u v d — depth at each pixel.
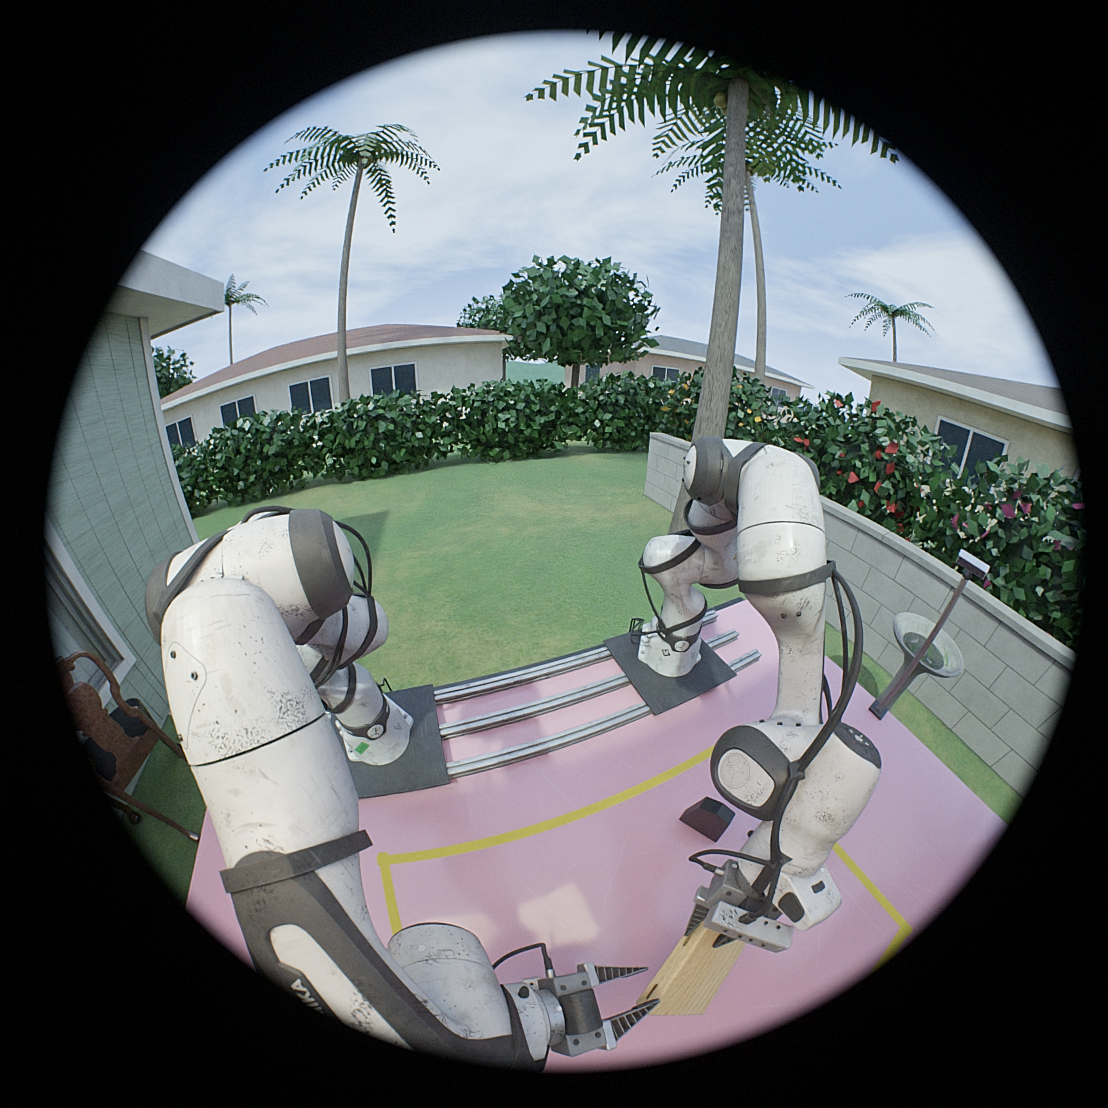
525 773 0.656
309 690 0.169
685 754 0.691
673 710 0.807
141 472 1.099
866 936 0.219
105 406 0.724
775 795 0.222
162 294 0.739
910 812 0.401
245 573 0.189
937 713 1.213
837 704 0.211
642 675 0.873
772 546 0.314
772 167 2.339
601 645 1.028
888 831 0.387
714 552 0.659
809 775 0.213
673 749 0.706
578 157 2.489
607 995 0.242
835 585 0.302
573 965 0.295
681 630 0.803
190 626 0.113
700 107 1.570
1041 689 0.589
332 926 0.072
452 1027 0.064
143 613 1.065
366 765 0.590
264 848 0.084
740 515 0.370
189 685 0.101
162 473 1.319
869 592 1.799
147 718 0.640
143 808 0.463
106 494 0.808
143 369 0.965
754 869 0.205
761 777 0.241
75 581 0.585
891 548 1.606
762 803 0.229
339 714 0.520
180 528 1.542
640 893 0.417
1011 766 0.648
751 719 0.759
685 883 0.424
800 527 0.303
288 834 0.097
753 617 1.129
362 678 0.553
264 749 0.117
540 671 0.891
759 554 0.325
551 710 0.803
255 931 0.053
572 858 0.488
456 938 0.156
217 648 0.119
